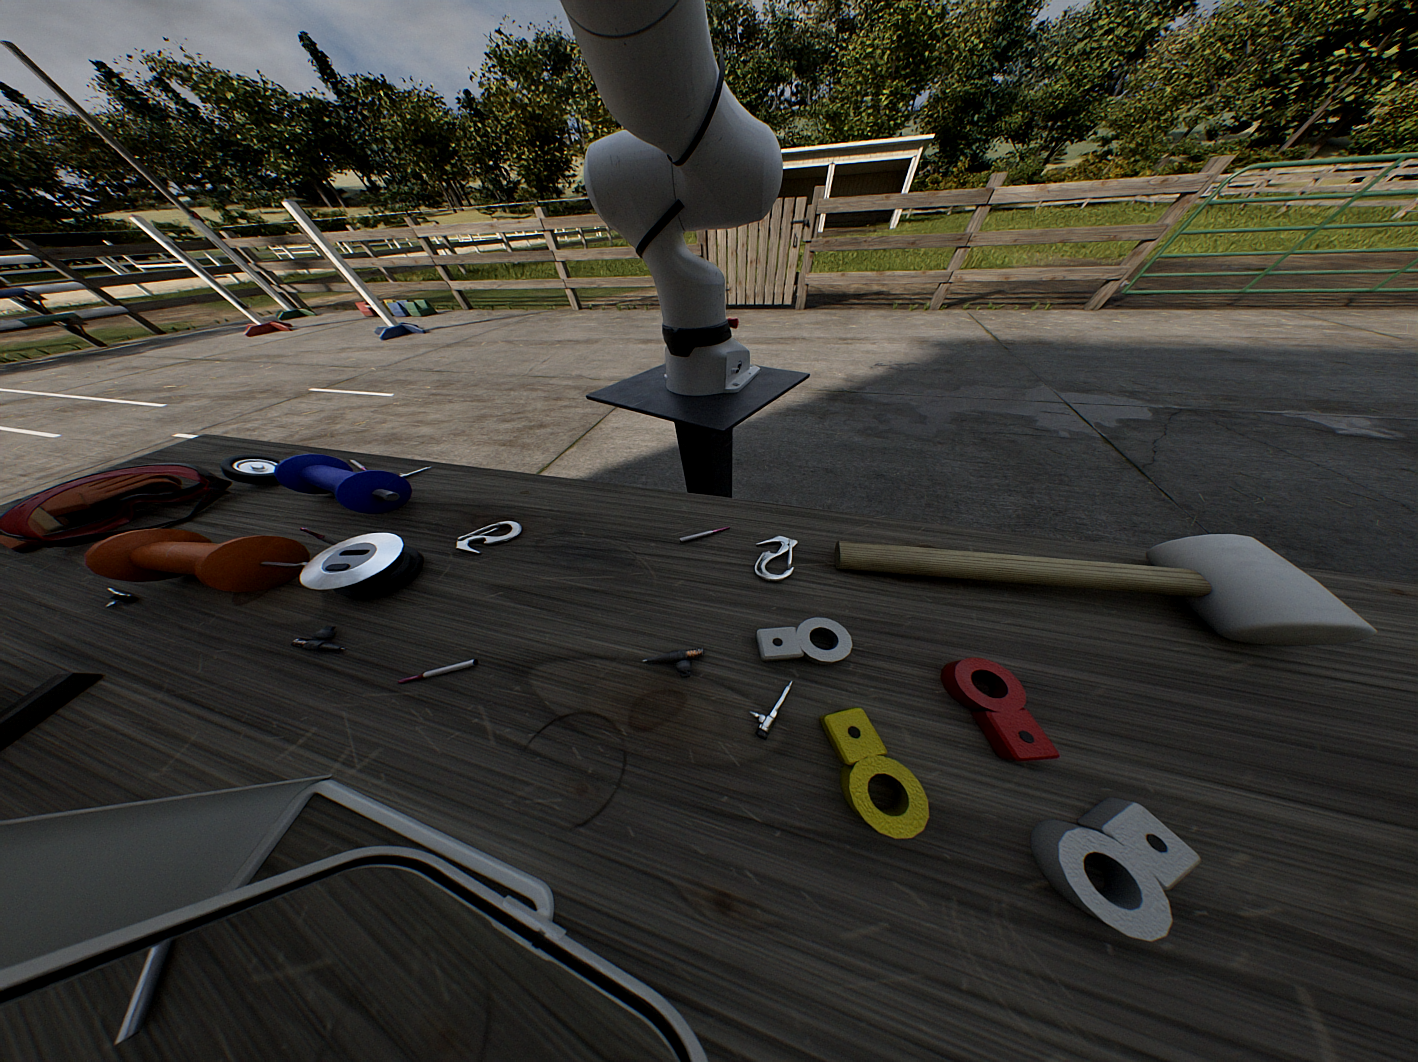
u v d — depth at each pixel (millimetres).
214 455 556
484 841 190
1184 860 161
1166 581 257
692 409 596
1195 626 264
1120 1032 138
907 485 1597
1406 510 1333
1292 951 151
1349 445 1672
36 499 370
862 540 348
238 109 48614
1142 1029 139
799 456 1828
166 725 244
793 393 2460
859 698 237
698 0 252
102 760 229
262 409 2708
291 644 280
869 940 158
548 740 226
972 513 1434
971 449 1801
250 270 5315
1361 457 1597
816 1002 147
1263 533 1279
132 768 225
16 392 3357
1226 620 241
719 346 581
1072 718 222
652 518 389
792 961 155
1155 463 1636
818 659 241
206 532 407
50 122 49022
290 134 48512
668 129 319
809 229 3736
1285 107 33839
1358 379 2209
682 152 342
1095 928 158
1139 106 31926
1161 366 2520
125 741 238
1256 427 1834
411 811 202
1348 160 2660
